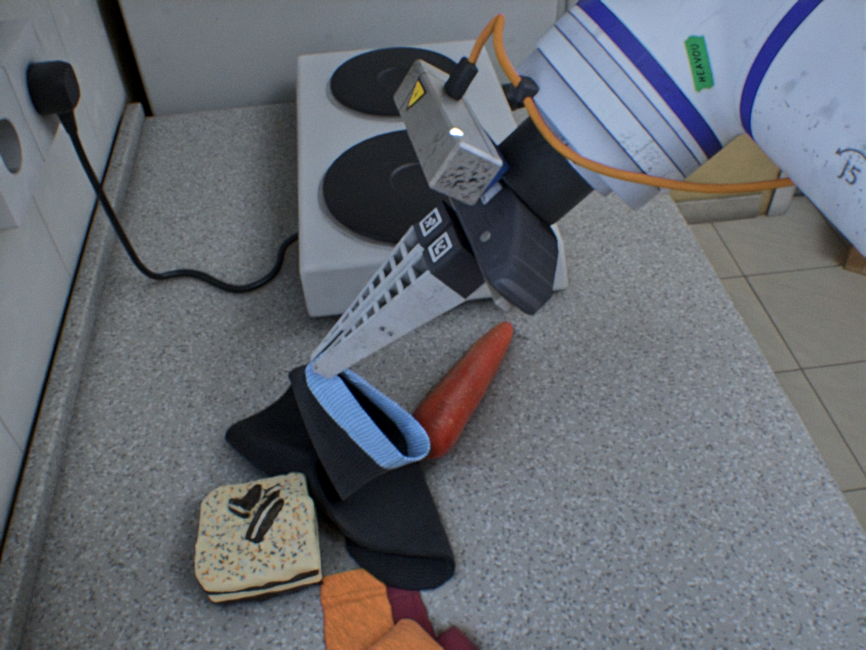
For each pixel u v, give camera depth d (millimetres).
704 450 603
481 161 337
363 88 855
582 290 734
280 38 965
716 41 322
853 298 1991
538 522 564
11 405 581
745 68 313
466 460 604
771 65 301
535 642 502
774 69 300
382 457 473
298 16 948
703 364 664
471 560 544
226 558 506
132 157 906
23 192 547
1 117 523
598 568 537
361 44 984
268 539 516
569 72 345
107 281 764
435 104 359
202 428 633
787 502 568
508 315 713
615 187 359
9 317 594
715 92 332
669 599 519
